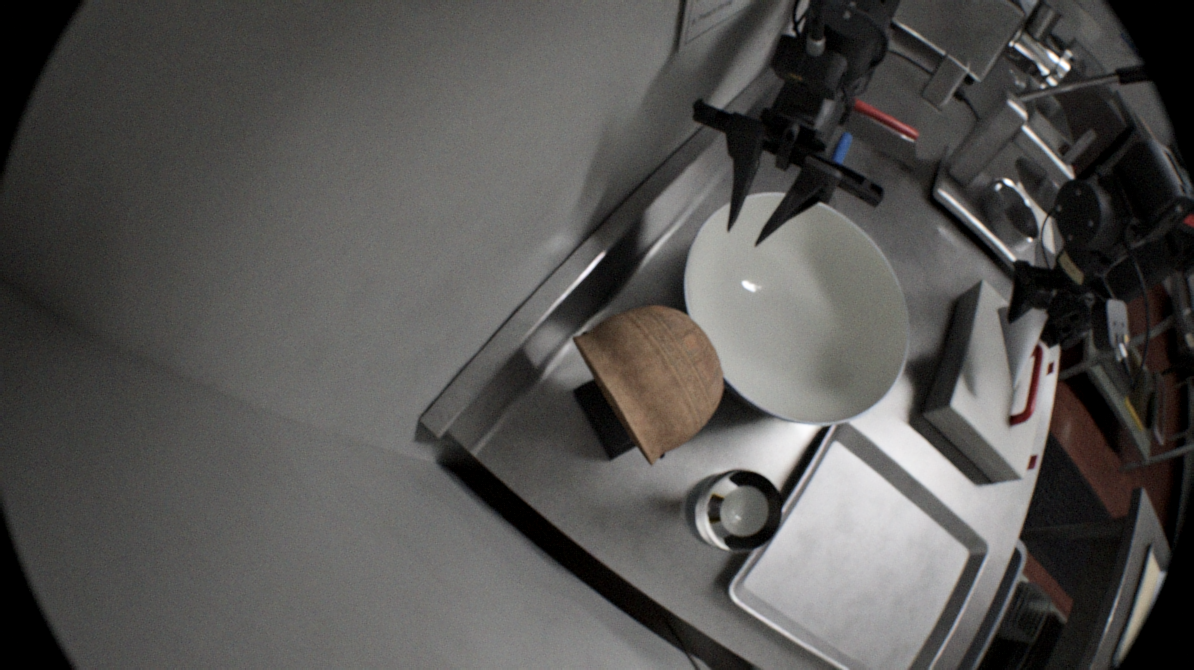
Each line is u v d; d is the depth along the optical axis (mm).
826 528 421
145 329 108
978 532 383
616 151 362
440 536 264
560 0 185
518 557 367
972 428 400
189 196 102
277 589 94
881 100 687
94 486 53
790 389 457
